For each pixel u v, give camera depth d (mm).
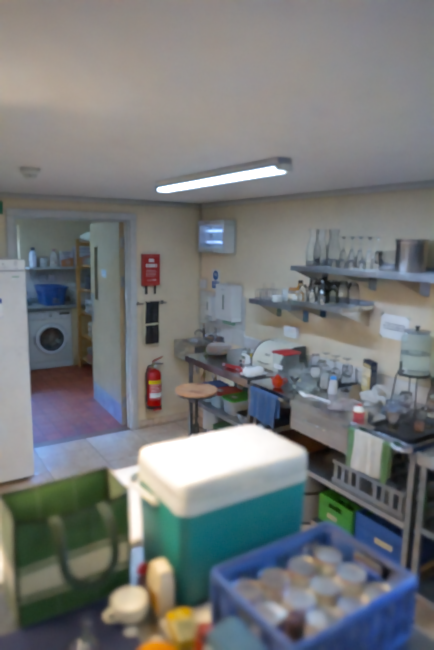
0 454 3689
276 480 1400
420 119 1488
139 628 1231
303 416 3054
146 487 1422
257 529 1393
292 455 1433
